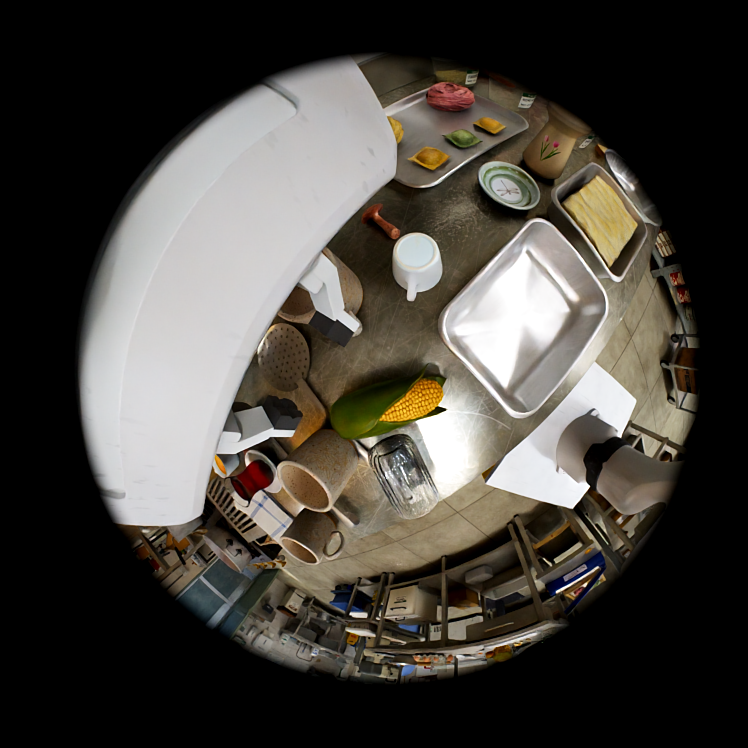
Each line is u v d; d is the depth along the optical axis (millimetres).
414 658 393
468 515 1172
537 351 209
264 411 90
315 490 233
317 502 212
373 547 1387
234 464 318
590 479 214
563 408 324
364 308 246
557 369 175
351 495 288
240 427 76
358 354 255
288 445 299
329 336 86
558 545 718
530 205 162
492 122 143
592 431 261
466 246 211
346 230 236
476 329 222
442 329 184
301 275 54
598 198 115
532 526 1080
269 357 277
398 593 1078
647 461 114
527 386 205
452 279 221
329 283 70
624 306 163
